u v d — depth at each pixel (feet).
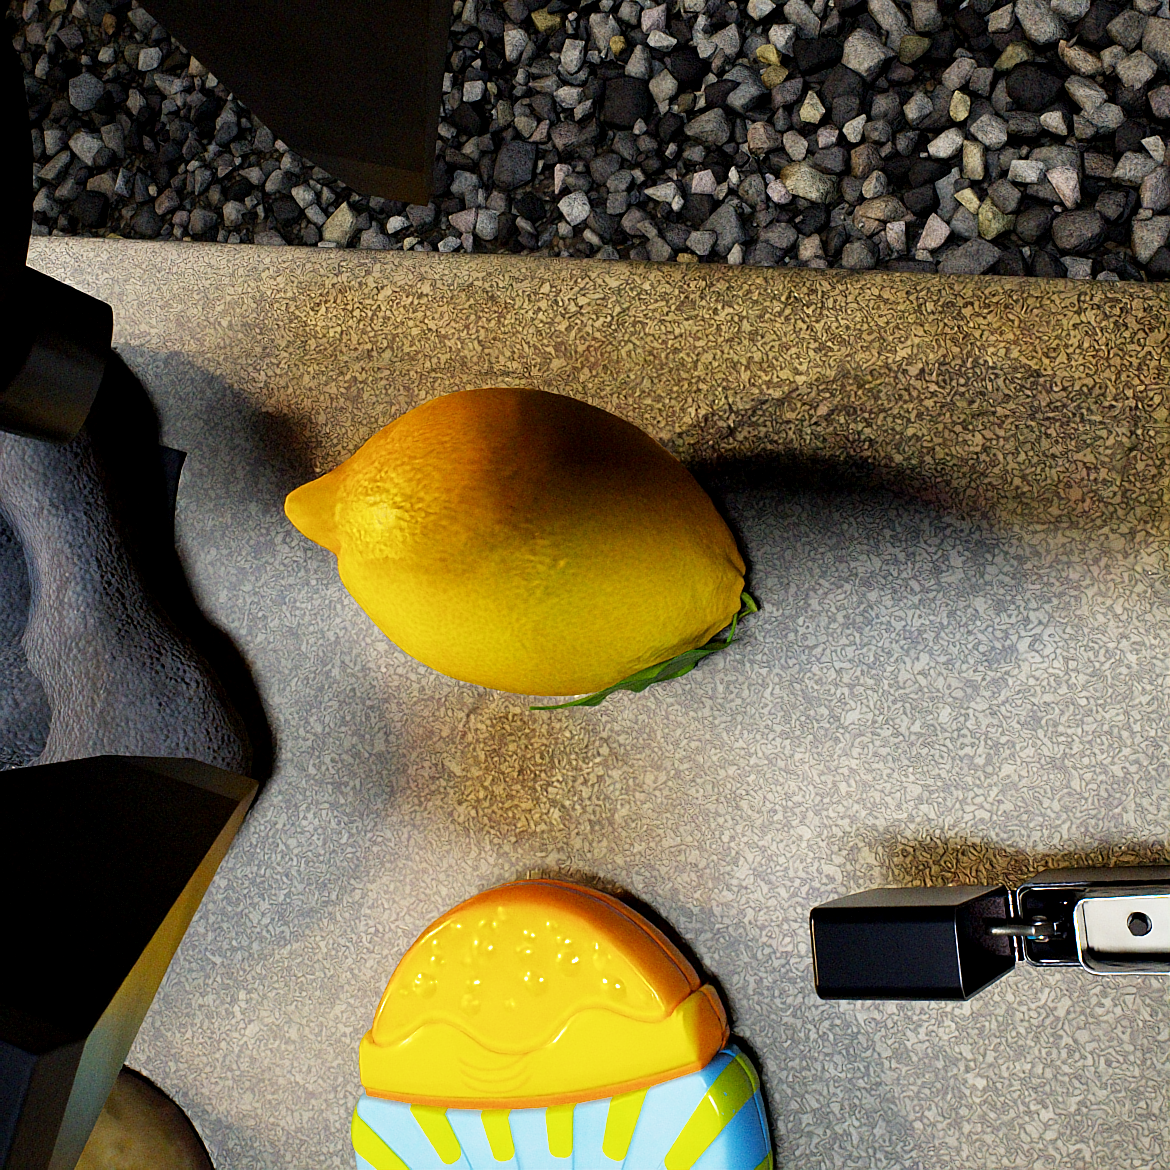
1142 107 3.383
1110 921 0.754
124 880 0.454
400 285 1.133
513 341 1.085
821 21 3.754
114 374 1.230
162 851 0.484
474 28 4.160
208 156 4.428
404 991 0.943
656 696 0.996
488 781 1.034
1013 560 0.919
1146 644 0.881
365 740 1.078
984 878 0.895
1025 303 0.946
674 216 3.784
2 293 0.276
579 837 1.001
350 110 0.534
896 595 0.944
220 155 4.409
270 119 0.565
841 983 0.689
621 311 1.055
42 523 1.066
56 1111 0.352
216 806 0.538
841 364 0.984
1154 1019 0.846
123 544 1.090
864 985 0.684
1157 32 3.363
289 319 1.168
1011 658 0.910
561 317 1.073
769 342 1.007
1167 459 0.893
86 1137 0.402
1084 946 0.730
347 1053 1.042
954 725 0.916
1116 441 0.907
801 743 0.952
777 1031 0.928
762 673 0.970
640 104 3.860
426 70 0.486
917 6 3.607
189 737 1.022
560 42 3.987
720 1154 0.858
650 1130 0.874
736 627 0.982
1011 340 0.942
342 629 1.102
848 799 0.934
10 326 0.280
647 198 3.837
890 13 3.634
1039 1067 0.865
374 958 1.046
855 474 0.968
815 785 0.944
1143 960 0.738
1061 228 3.373
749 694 0.971
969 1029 0.884
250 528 1.150
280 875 1.087
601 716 1.009
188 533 1.172
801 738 0.953
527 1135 0.903
